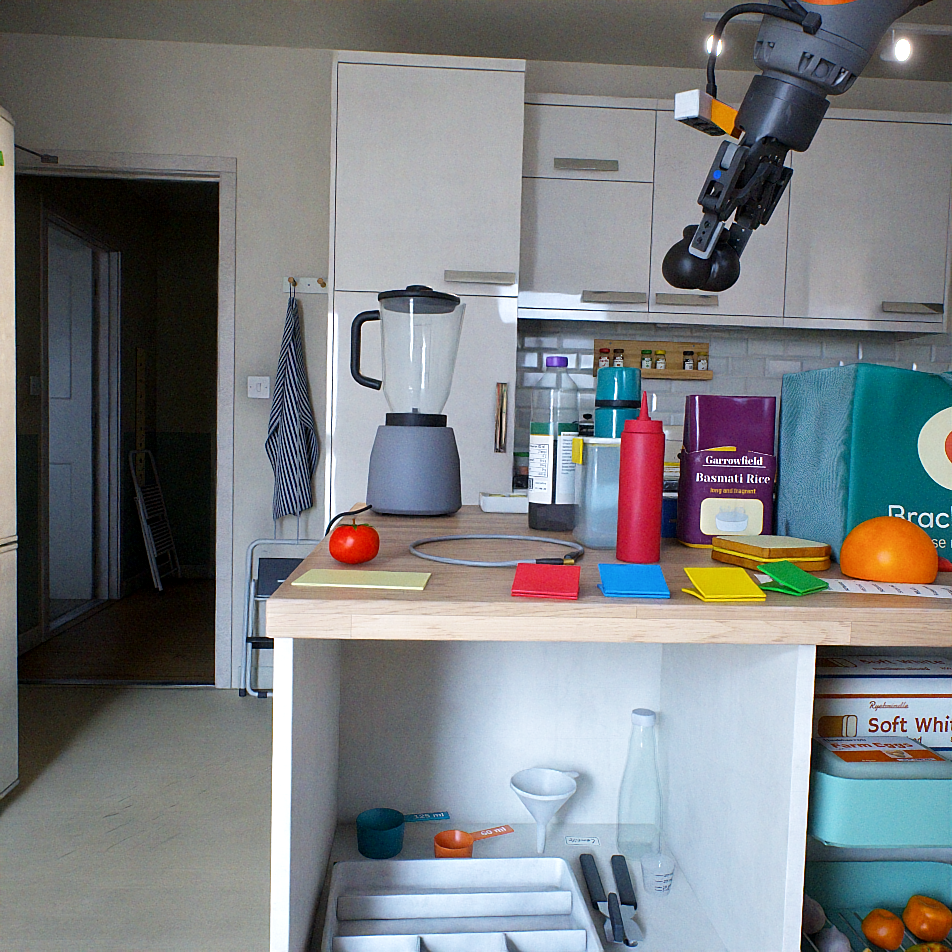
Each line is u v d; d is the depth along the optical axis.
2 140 2.147
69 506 4.800
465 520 1.403
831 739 0.973
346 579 0.830
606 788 1.245
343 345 2.701
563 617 0.755
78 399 4.760
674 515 1.245
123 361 4.862
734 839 0.937
